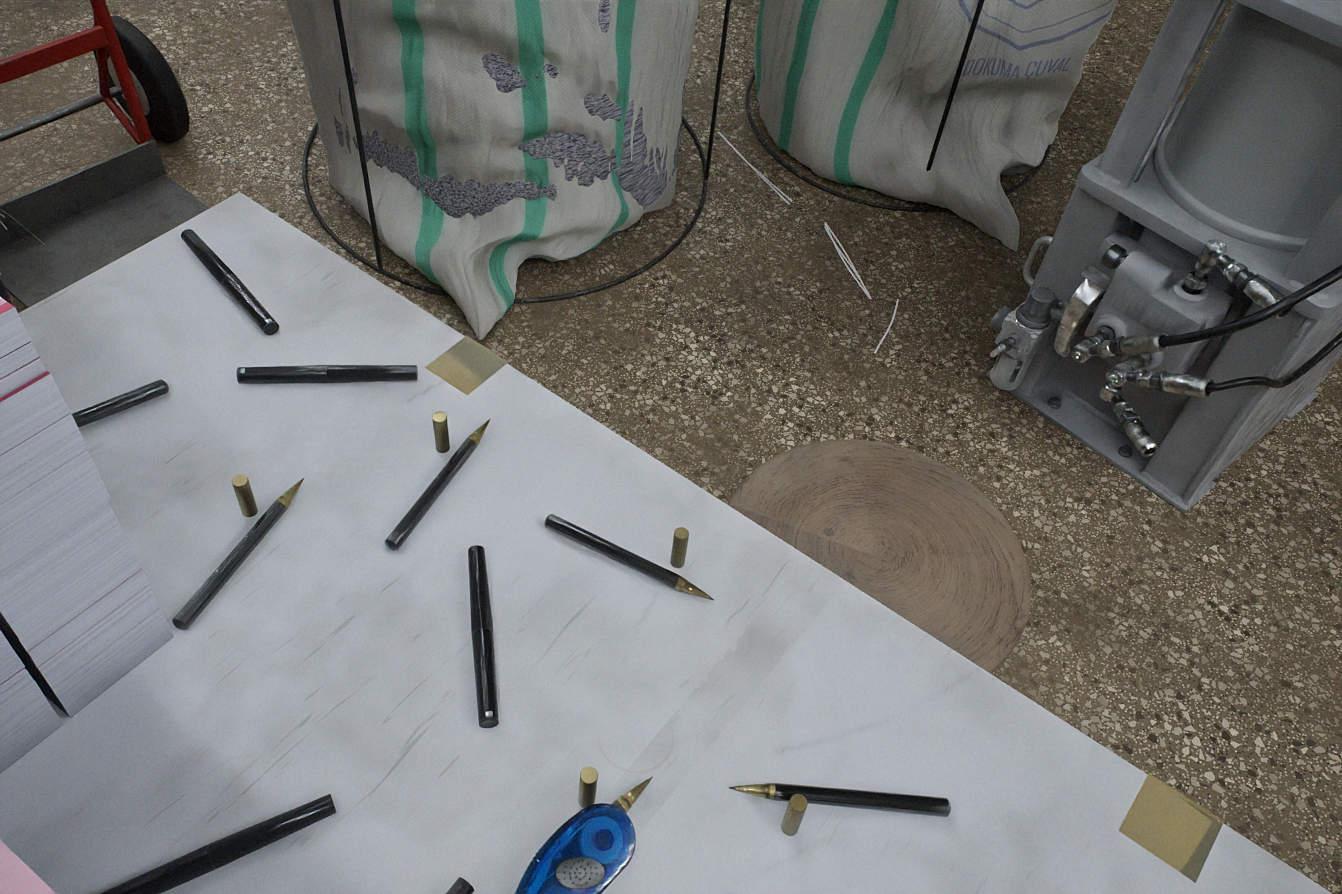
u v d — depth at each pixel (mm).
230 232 1091
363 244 2494
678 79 2329
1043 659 1975
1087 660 1980
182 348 999
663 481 945
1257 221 1884
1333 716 1953
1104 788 809
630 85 2219
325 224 2509
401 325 1034
